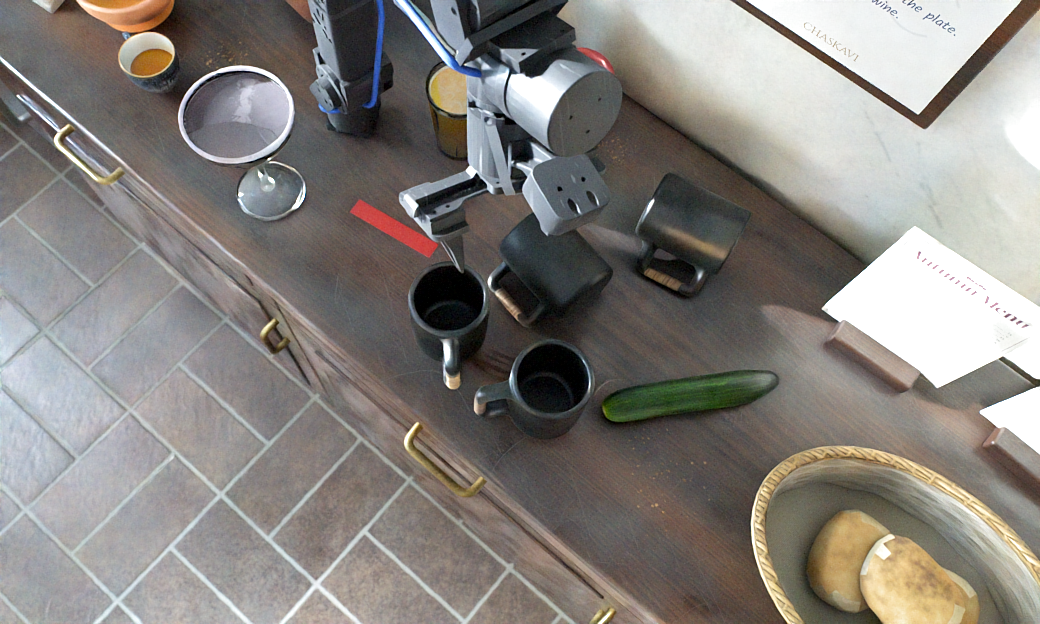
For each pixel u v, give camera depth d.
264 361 1.855
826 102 0.902
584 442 0.936
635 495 0.919
